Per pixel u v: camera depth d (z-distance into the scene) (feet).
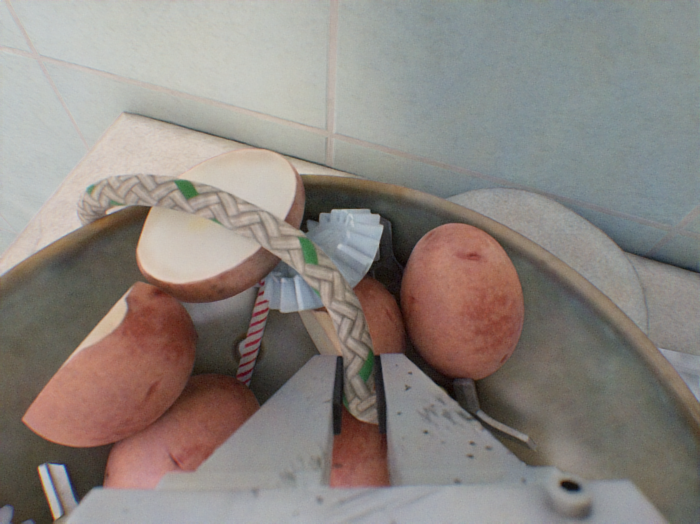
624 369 0.513
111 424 0.412
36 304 0.518
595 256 0.579
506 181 0.885
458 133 0.829
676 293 0.843
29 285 0.501
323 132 0.926
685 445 0.464
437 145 0.865
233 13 0.768
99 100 1.054
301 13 0.731
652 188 0.795
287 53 0.800
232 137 1.020
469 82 0.741
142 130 0.971
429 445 0.321
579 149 0.778
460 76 0.737
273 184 0.482
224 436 0.494
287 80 0.848
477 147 0.841
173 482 0.276
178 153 0.945
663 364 0.474
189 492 0.222
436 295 0.513
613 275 0.567
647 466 0.501
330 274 0.438
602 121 0.724
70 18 0.880
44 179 1.446
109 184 0.462
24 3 0.883
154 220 0.490
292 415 0.366
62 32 0.916
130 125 0.977
